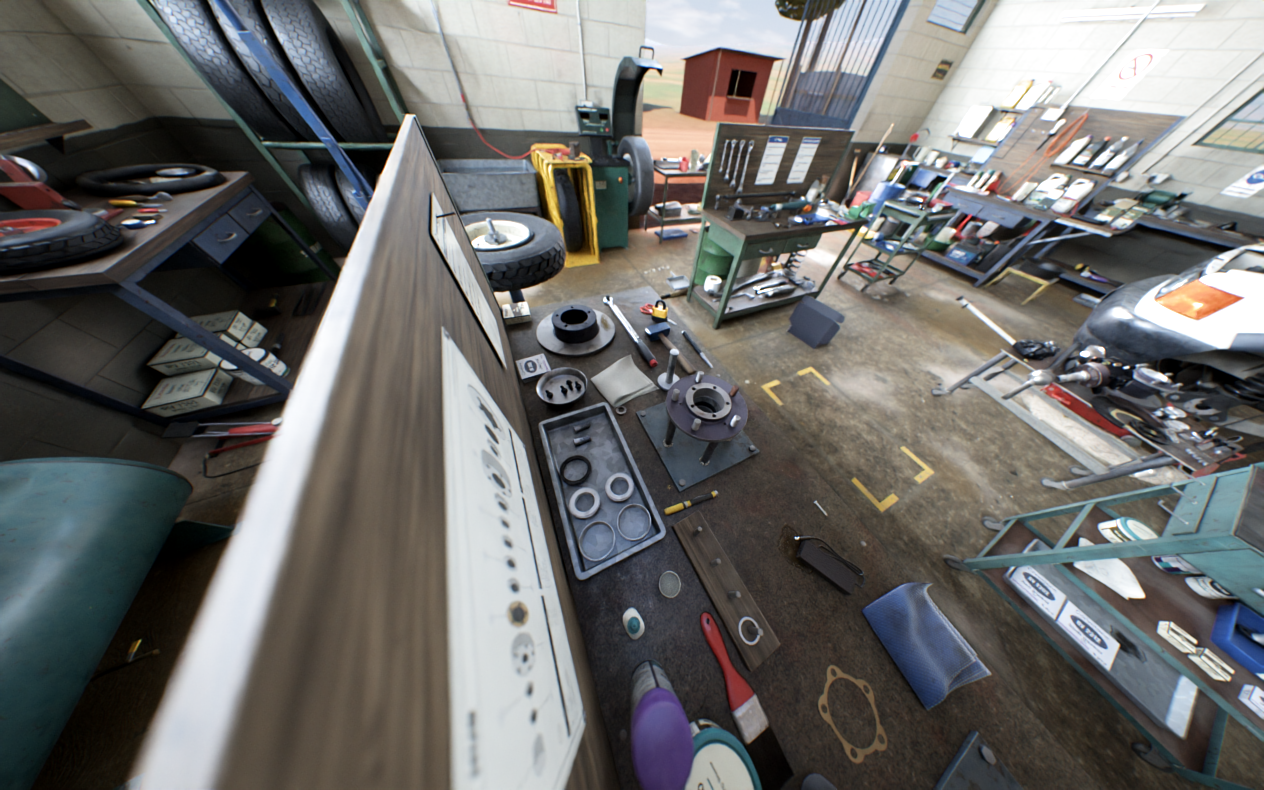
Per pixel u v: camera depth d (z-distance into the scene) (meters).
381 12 1.994
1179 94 3.152
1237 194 3.054
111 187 1.345
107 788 0.814
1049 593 1.210
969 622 1.253
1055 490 1.740
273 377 1.494
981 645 1.202
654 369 0.921
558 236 1.634
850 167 4.982
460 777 0.119
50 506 0.837
